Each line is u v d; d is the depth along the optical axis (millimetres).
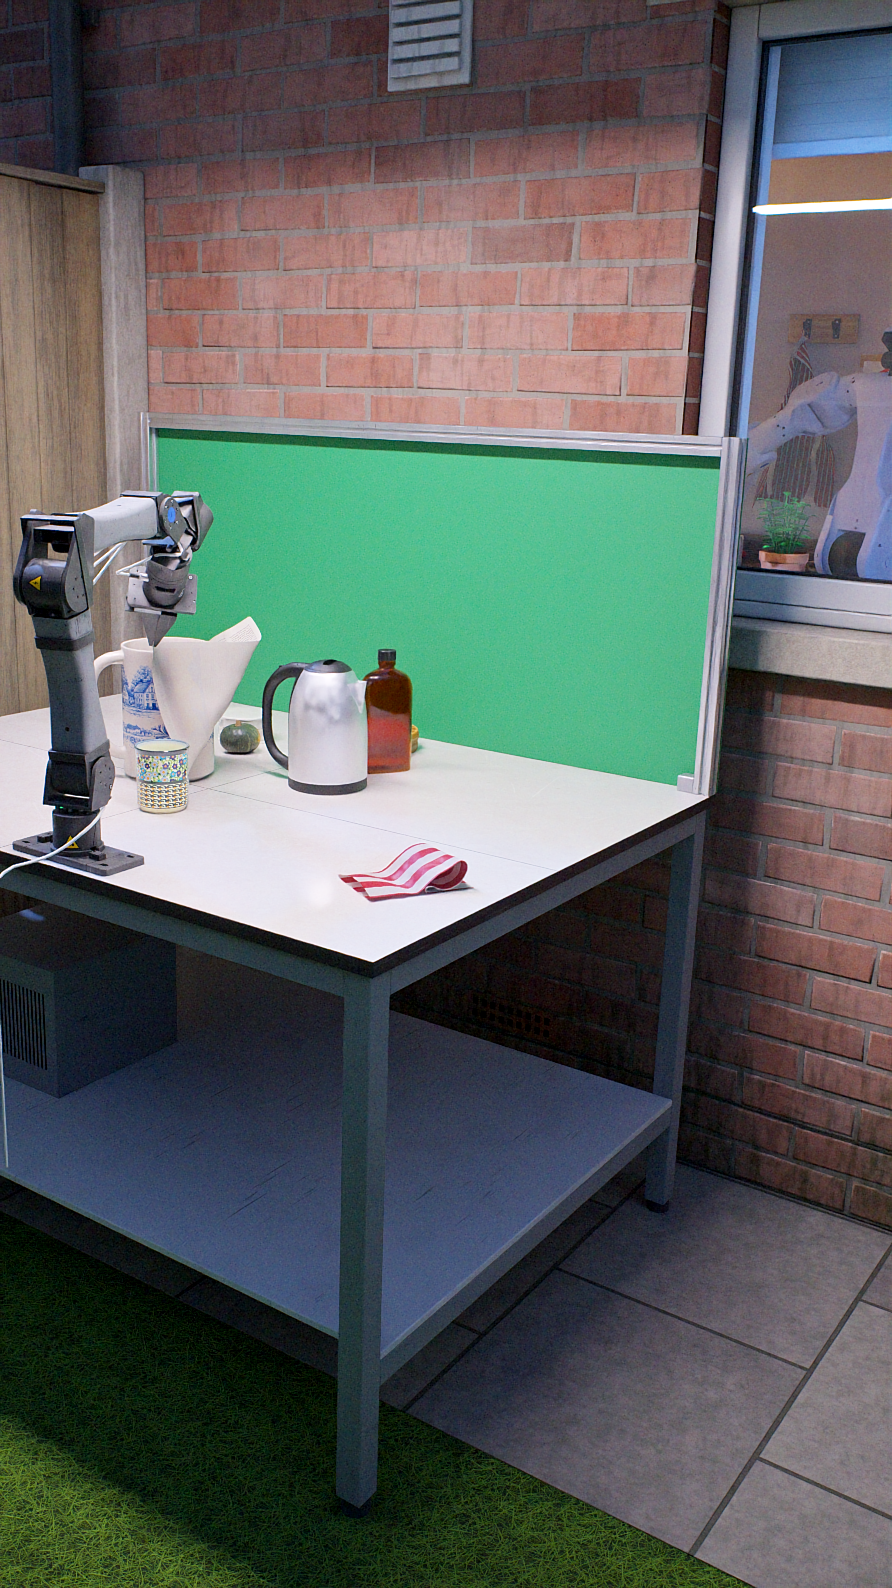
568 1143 2327
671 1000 2450
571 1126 2383
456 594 2590
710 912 2599
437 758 2547
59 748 1882
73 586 1785
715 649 2294
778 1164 2626
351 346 2791
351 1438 1801
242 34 2787
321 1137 2318
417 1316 1870
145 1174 2189
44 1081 2424
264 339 2907
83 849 1903
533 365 2574
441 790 2335
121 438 3065
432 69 2540
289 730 2296
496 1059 2619
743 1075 2633
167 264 3011
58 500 2994
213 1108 2400
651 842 2216
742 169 2357
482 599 2560
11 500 2891
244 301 2916
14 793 2228
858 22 2210
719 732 2342
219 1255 1988
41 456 2935
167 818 2124
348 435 2618
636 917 2690
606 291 2466
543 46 2440
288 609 2823
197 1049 2616
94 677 1863
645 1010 2721
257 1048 2629
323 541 2739
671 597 2350
